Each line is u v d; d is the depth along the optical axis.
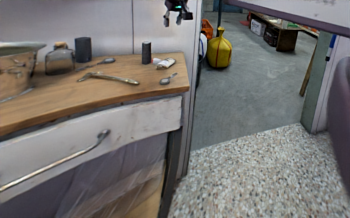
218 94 1.869
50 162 0.592
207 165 1.218
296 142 1.462
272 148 1.382
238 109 1.707
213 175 1.174
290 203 1.123
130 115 0.625
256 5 0.358
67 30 0.766
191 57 0.976
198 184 1.133
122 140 0.640
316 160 1.358
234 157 1.282
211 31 2.762
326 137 1.557
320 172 1.292
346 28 0.269
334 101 0.286
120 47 0.838
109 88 0.628
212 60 2.302
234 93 1.917
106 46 0.818
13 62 0.586
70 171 0.925
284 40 3.163
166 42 0.906
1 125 0.544
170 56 0.873
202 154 1.276
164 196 0.784
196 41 0.963
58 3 0.739
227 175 1.181
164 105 0.660
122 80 0.656
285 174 1.236
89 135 0.601
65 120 0.586
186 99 1.032
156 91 0.640
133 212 0.919
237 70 2.364
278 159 1.314
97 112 0.600
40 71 0.713
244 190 1.130
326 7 0.281
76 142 0.596
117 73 0.705
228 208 1.066
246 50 3.013
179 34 0.919
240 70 2.374
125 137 0.640
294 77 2.400
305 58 3.043
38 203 0.925
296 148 1.414
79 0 0.751
